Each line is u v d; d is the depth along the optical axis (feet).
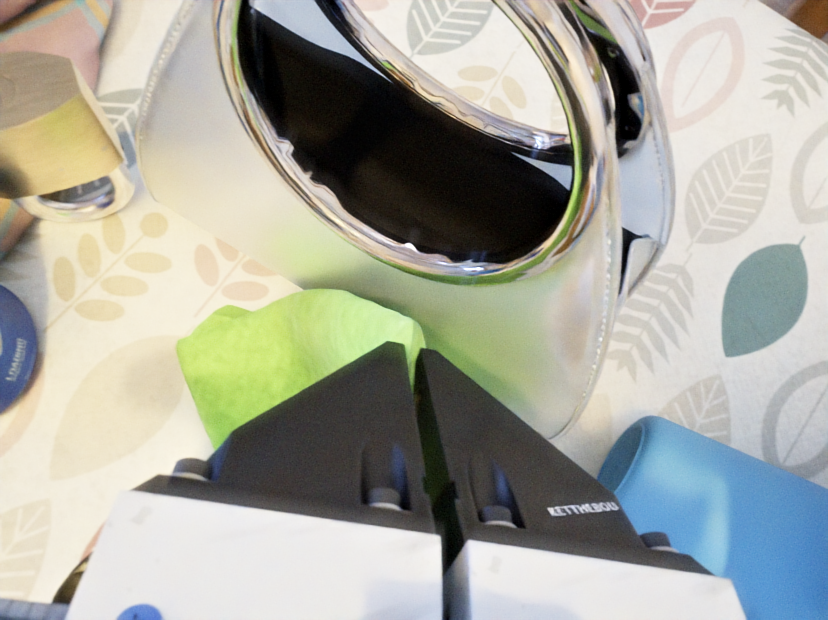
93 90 0.942
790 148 1.058
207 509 0.254
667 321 0.959
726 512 0.720
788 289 0.997
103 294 0.869
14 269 0.863
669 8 1.097
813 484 0.761
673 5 1.100
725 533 0.714
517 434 0.391
